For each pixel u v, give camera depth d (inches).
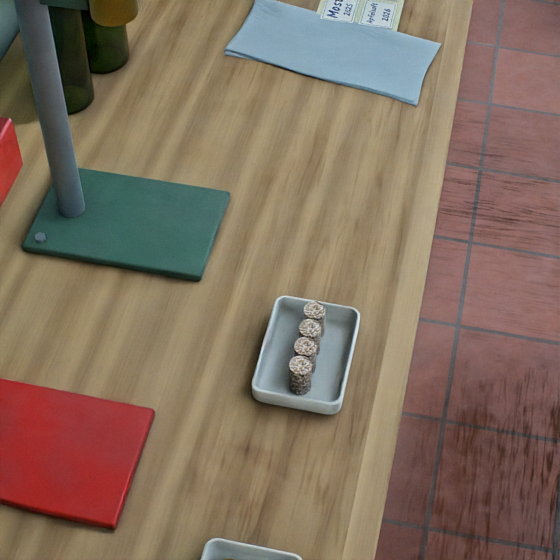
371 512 41.56
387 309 47.87
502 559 76.29
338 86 57.34
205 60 58.68
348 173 53.20
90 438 43.05
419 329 89.35
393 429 43.95
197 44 59.57
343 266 49.42
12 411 43.82
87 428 43.35
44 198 52.08
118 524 41.17
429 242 50.43
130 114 55.90
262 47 59.21
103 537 40.81
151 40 59.81
